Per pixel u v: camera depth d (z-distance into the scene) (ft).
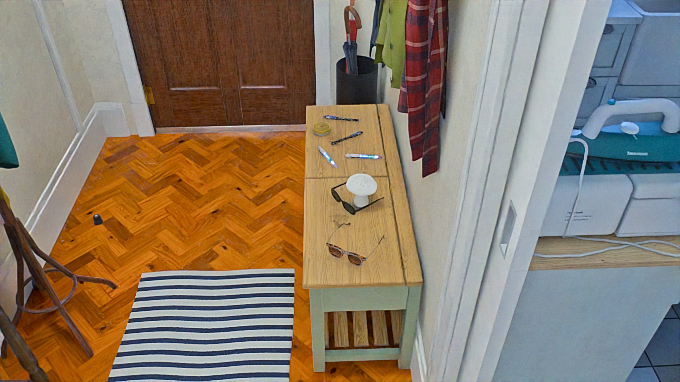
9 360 6.378
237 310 6.911
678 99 7.533
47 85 7.845
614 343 4.741
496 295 3.683
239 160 9.355
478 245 3.725
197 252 7.724
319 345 5.956
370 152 6.923
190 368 6.290
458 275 3.948
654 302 4.394
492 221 3.586
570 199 3.934
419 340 5.813
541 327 4.545
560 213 4.019
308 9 8.611
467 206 3.649
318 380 6.211
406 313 5.656
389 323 6.808
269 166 9.228
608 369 5.007
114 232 8.025
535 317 4.454
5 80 6.777
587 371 5.012
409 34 4.207
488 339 3.885
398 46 5.150
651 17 6.727
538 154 2.903
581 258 4.078
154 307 6.940
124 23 8.555
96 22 8.593
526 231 3.201
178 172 9.105
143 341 6.551
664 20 6.757
